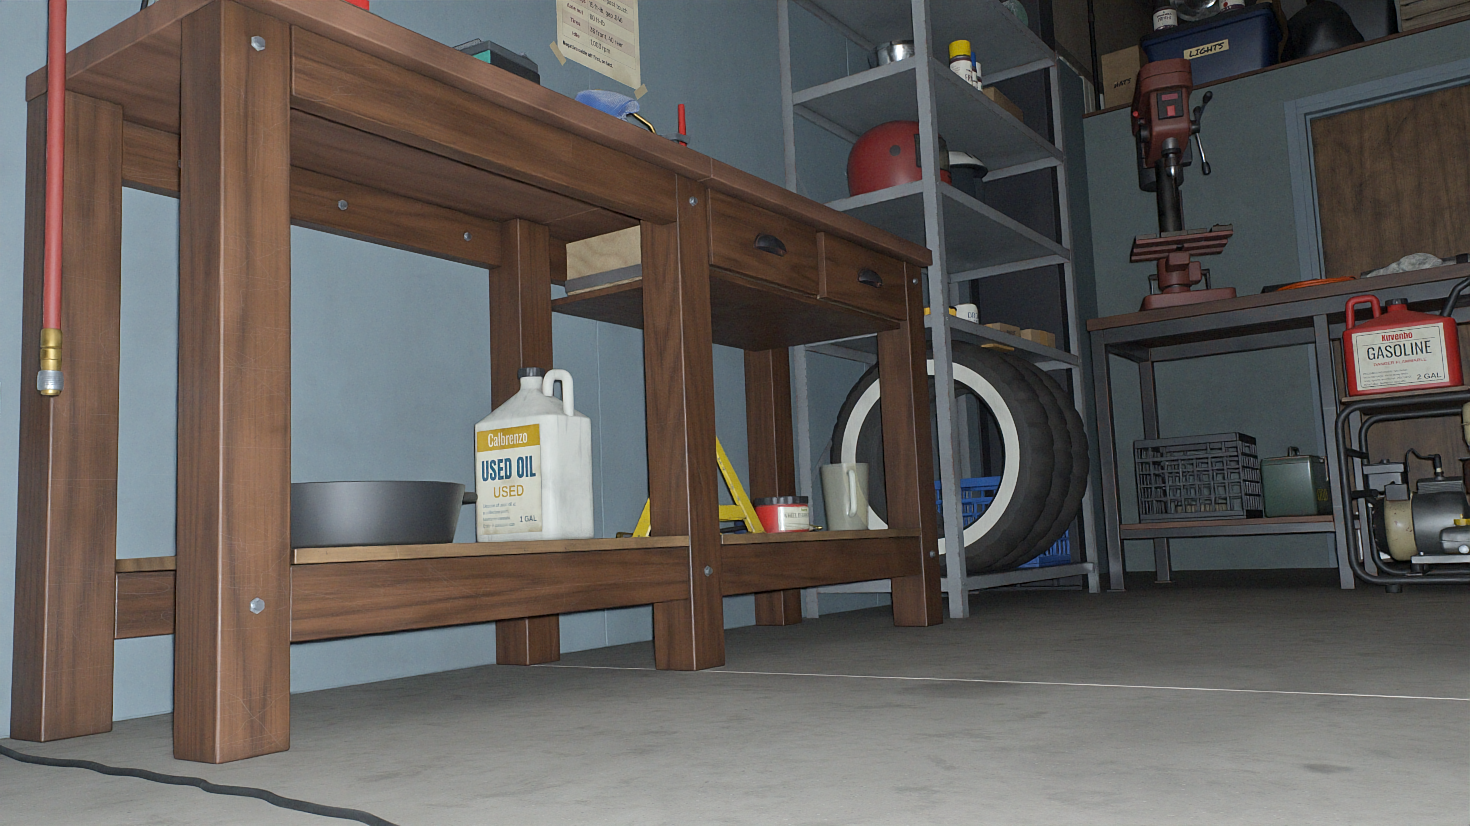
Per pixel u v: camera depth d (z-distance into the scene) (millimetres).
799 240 2313
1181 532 3628
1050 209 4153
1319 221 5006
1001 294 4240
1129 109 5487
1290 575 4310
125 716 1618
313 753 1261
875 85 3208
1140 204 5426
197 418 1283
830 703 1461
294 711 1628
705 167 2014
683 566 1909
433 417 2118
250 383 1291
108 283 1563
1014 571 3142
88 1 1677
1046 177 4170
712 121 2969
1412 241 4833
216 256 1282
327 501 1476
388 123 1486
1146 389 4254
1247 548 5055
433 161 1885
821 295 2388
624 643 2504
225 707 1230
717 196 2088
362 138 1770
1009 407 2922
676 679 1799
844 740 1189
